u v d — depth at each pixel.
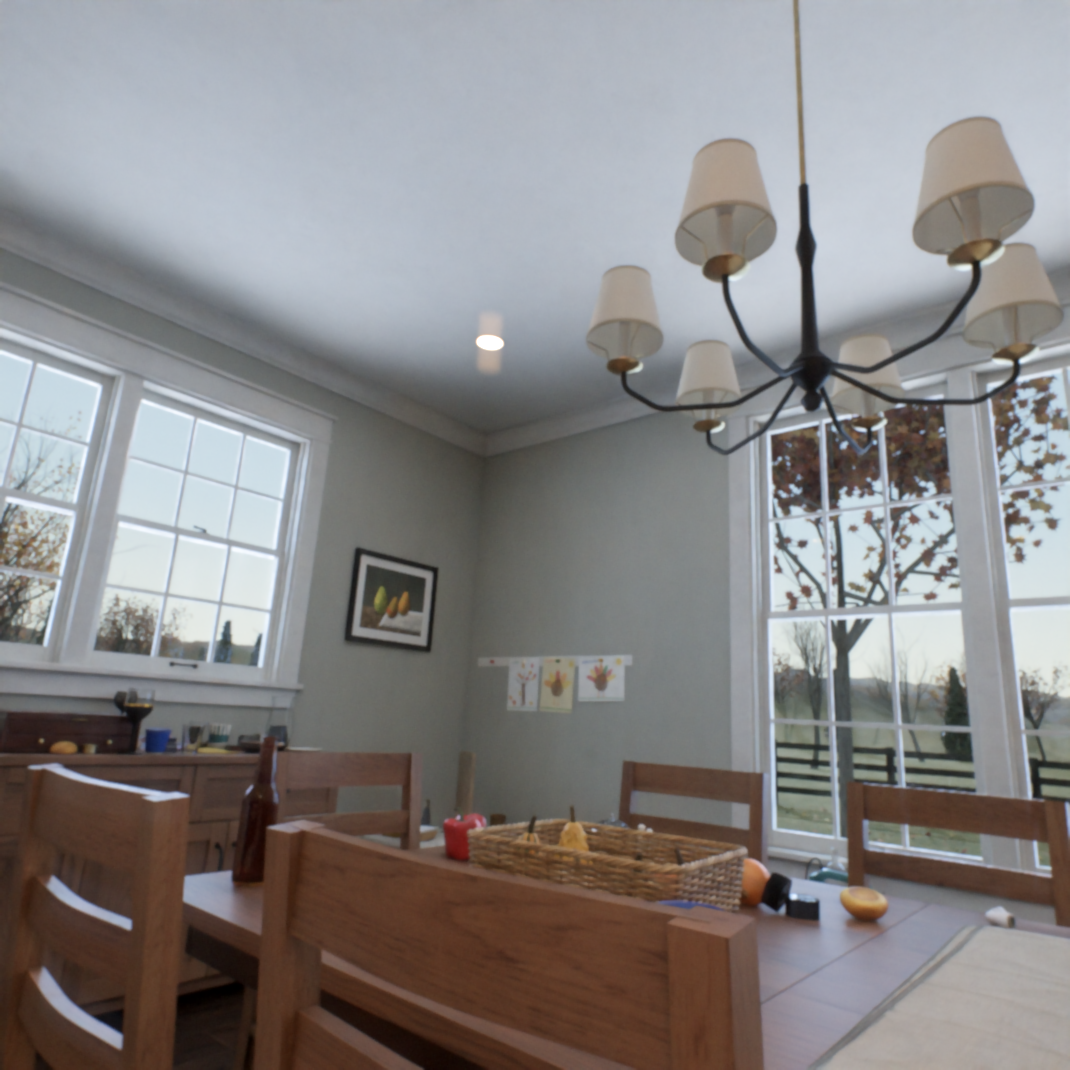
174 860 0.722
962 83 1.927
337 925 0.527
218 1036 2.349
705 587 3.386
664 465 3.692
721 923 0.372
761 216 0.989
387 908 0.492
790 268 2.731
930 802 1.530
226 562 3.288
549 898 0.423
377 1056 0.497
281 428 3.508
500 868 1.099
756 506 3.356
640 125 2.120
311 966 0.579
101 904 2.285
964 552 2.711
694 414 1.520
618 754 3.483
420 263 2.828
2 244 2.697
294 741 3.366
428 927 0.464
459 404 4.085
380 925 0.493
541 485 4.219
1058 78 1.897
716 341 1.446
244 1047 1.381
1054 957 0.979
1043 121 2.030
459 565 4.307
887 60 1.874
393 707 3.818
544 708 3.827
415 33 1.873
